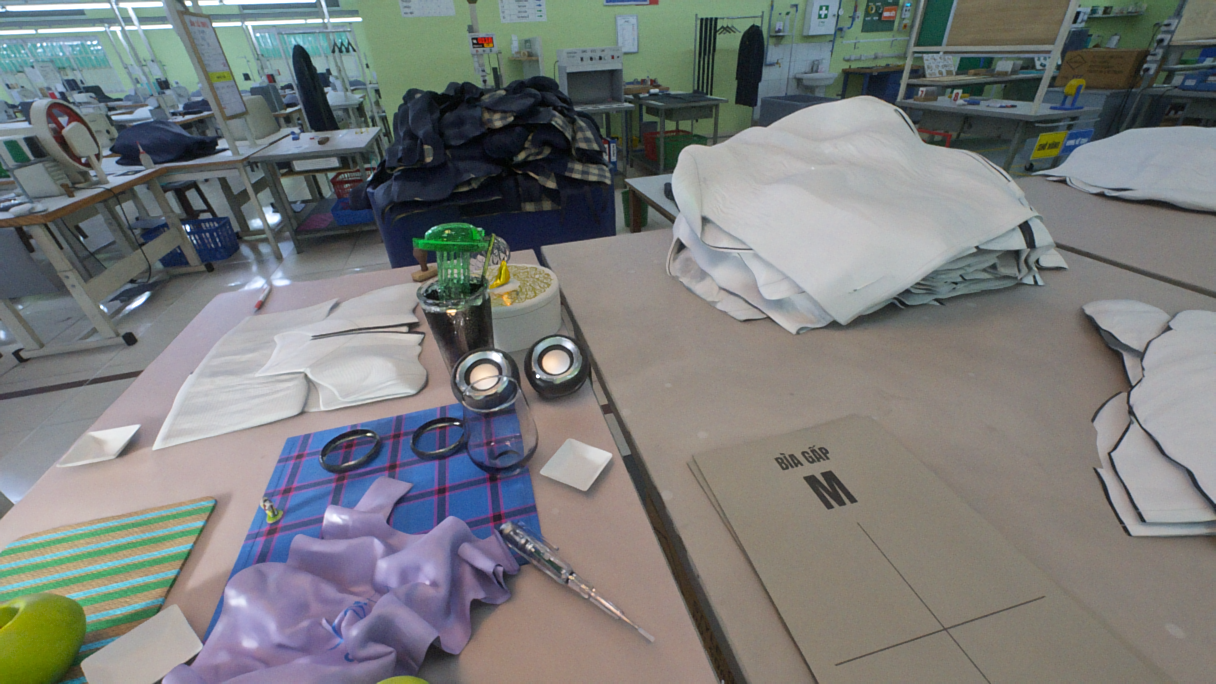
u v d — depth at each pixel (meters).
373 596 0.452
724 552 0.482
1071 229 1.184
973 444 0.591
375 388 0.717
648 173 5.731
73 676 0.407
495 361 0.670
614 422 1.983
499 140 2.210
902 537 0.481
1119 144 1.536
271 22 10.435
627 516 0.524
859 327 0.837
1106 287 0.920
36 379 2.467
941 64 5.919
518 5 5.814
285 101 7.248
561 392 0.670
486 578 0.461
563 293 1.010
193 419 0.695
